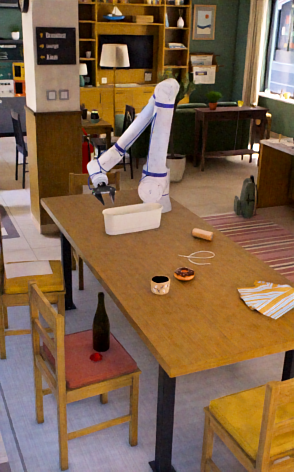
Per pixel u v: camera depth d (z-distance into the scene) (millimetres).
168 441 2617
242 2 10264
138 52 9862
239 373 3438
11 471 2672
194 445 2860
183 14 10021
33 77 4915
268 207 6384
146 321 2489
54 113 5040
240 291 2775
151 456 2781
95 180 3610
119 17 9448
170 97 3347
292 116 9342
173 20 9994
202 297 2712
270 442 2076
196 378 3379
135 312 2560
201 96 10754
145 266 3018
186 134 7781
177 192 6806
